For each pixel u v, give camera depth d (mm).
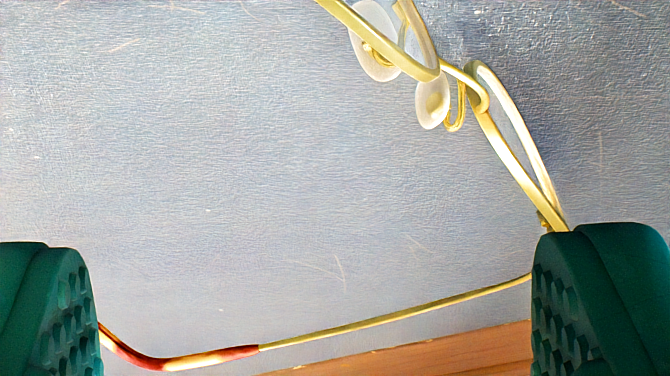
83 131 206
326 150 205
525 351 291
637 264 96
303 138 202
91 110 199
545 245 106
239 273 260
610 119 188
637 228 102
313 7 167
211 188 223
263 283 265
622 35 167
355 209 226
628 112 186
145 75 188
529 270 246
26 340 96
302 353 307
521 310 267
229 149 208
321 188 219
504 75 179
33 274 106
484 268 247
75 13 173
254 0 167
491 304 265
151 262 259
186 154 211
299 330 291
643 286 93
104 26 176
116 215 238
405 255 244
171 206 232
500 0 162
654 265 96
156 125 202
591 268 97
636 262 96
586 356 91
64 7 172
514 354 294
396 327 284
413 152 203
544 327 106
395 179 213
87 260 261
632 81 178
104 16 173
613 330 89
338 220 231
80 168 220
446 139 198
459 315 273
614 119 188
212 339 303
